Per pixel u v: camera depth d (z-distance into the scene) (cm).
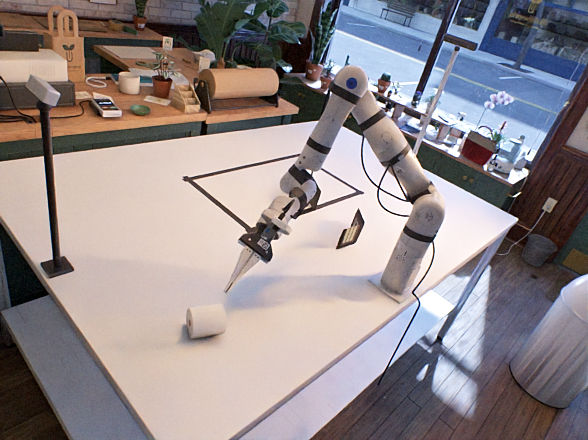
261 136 219.7
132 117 186.8
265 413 91.3
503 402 221.1
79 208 134.3
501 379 234.6
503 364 245.0
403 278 130.9
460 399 216.2
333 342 111.5
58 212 130.2
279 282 126.6
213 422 85.9
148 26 360.2
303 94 448.9
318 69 451.7
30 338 163.0
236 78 220.7
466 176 354.5
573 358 209.6
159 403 86.6
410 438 191.1
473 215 198.3
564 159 336.2
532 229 364.8
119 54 265.6
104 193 144.4
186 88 210.3
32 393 169.1
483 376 233.3
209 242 135.1
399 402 206.1
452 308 238.4
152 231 133.1
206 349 100.4
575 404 231.7
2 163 145.3
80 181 147.1
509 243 375.1
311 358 105.4
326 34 435.3
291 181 119.7
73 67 201.9
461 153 365.4
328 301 124.6
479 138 349.4
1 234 172.5
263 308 116.1
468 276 314.7
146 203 145.1
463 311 278.0
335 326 116.6
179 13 377.2
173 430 82.7
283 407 163.2
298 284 127.9
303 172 125.4
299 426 158.2
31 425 159.1
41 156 167.8
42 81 86.7
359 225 147.8
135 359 93.8
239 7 333.7
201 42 371.1
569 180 338.0
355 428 188.9
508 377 237.2
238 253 133.8
